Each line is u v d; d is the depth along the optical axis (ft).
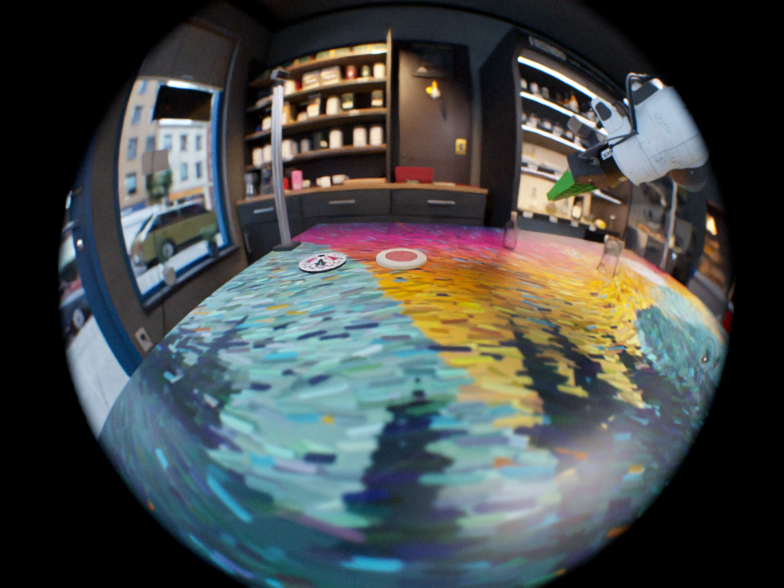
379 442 0.367
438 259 1.367
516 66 1.817
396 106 3.855
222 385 0.432
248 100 2.980
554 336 0.644
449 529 0.175
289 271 1.193
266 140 4.125
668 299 0.737
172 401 0.304
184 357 0.478
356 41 2.823
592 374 0.443
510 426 0.372
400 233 2.016
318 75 3.052
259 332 0.675
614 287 0.994
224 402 0.384
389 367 0.573
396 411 0.442
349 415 0.427
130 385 0.231
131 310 1.277
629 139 0.267
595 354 0.516
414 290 0.987
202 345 0.558
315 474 0.280
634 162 0.304
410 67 3.235
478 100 3.625
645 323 0.580
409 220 4.024
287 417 0.397
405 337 0.692
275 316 0.774
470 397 0.468
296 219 4.134
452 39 2.677
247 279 1.092
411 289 0.996
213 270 3.436
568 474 0.205
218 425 0.315
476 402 0.452
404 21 2.402
